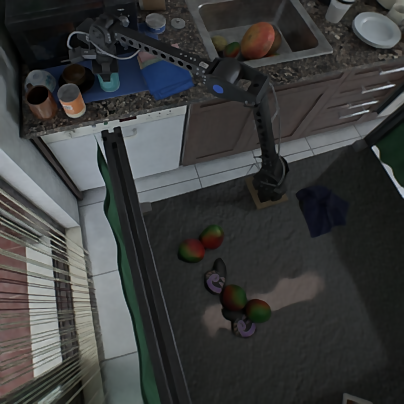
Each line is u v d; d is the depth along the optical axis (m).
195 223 1.077
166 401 0.397
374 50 1.316
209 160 2.029
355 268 1.005
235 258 1.021
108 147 0.590
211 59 1.264
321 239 1.053
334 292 0.969
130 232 0.511
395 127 1.084
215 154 1.809
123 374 1.447
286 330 0.915
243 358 0.878
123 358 1.481
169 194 1.910
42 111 1.031
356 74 1.425
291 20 1.491
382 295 0.963
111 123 1.241
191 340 0.901
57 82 1.195
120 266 0.517
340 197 1.130
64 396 1.165
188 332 0.911
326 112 1.709
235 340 0.902
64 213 1.528
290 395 0.831
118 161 0.584
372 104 1.790
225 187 1.145
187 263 1.011
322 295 0.964
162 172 1.982
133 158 1.584
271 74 1.235
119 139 0.597
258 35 1.360
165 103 1.156
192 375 0.856
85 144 1.339
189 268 1.003
